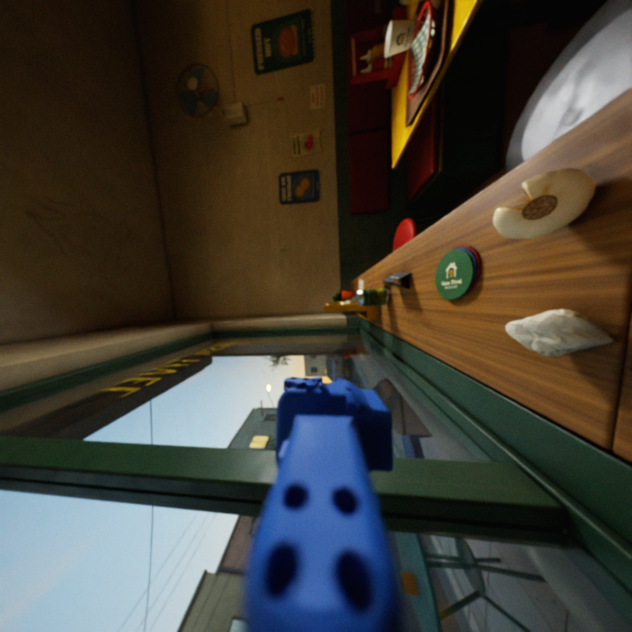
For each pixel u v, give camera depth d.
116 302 1.414
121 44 1.533
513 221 0.173
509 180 0.217
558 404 0.180
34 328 1.014
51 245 1.090
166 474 0.227
